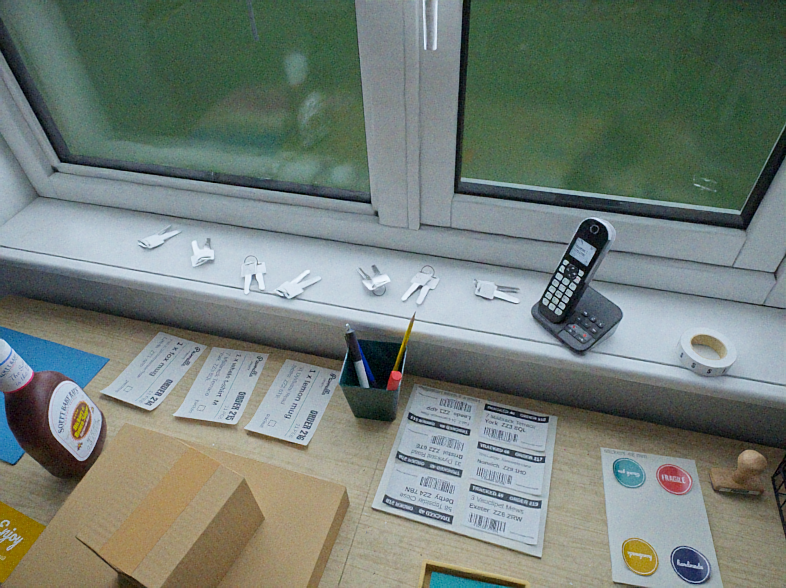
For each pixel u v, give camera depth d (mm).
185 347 955
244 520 634
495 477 759
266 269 919
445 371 899
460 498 740
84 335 984
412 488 751
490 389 901
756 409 767
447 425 821
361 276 899
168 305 983
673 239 798
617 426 816
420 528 717
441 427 819
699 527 702
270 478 721
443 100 743
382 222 907
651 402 817
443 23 673
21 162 1044
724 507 723
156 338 973
